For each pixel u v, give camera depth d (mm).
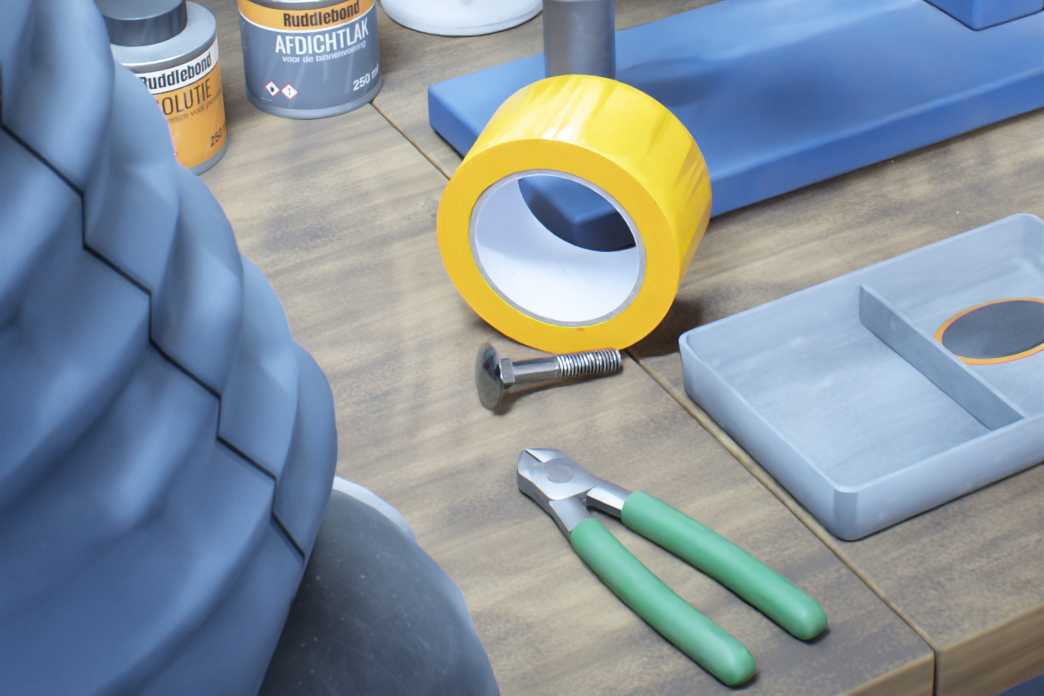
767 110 1224
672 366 1077
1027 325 1090
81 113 260
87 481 270
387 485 1005
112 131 277
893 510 968
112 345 264
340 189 1220
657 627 915
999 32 1296
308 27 1260
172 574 283
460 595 370
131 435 273
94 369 262
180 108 1212
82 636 279
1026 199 1199
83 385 261
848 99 1233
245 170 1238
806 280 1138
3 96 248
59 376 259
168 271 280
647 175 1040
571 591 943
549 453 1002
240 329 289
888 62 1268
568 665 906
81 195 257
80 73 264
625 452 1022
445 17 1358
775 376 1062
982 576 947
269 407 298
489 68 1271
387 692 337
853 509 955
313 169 1238
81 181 257
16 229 250
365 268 1154
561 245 1128
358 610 342
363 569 348
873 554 960
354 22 1272
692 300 1124
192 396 280
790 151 1189
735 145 1193
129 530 272
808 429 1028
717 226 1182
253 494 291
